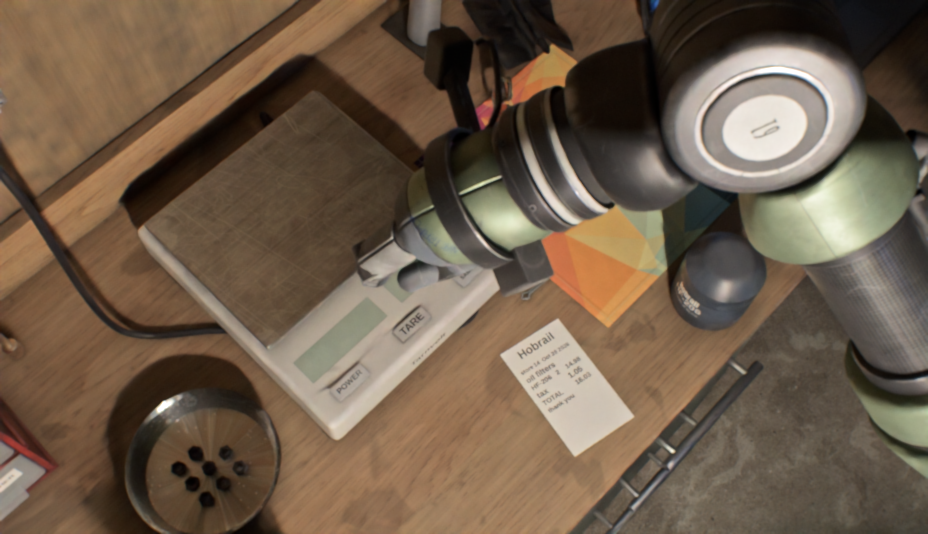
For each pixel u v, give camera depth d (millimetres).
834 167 358
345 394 908
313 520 921
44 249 1026
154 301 1025
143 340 1006
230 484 923
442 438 953
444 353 993
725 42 328
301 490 934
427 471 939
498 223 409
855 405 1906
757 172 358
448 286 960
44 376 991
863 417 1895
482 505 924
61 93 923
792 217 374
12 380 990
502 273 442
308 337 939
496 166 406
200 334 1003
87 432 964
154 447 943
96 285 1035
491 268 428
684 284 957
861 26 1145
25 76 876
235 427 950
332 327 943
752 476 1849
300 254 963
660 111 356
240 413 957
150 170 1072
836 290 422
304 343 936
